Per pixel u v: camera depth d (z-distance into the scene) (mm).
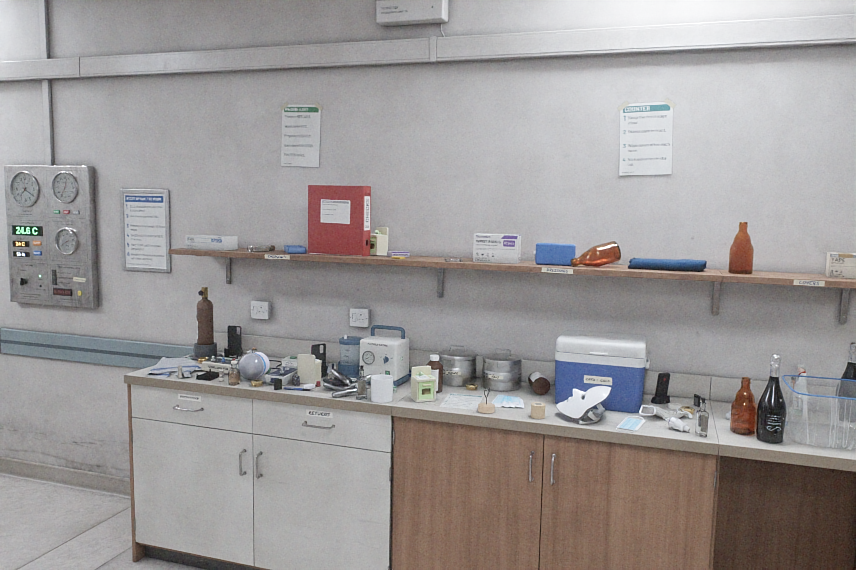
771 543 2941
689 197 2925
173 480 3184
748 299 2895
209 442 3100
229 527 3114
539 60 3058
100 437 4047
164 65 3598
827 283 2543
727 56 2826
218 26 3532
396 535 2859
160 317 3828
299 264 3528
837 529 2857
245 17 3480
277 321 3602
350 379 3034
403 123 3281
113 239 3872
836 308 2797
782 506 2913
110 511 3833
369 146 3345
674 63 2890
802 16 2729
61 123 3901
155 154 3729
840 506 2844
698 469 2461
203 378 3114
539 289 3162
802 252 2814
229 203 3618
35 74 3862
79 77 3782
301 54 3353
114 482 4046
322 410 2906
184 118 3650
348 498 2910
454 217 3251
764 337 2891
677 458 2480
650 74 2923
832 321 2806
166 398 3148
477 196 3206
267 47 3408
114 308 3919
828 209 2770
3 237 4119
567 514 2626
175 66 3578
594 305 3093
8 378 4222
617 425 2593
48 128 3906
